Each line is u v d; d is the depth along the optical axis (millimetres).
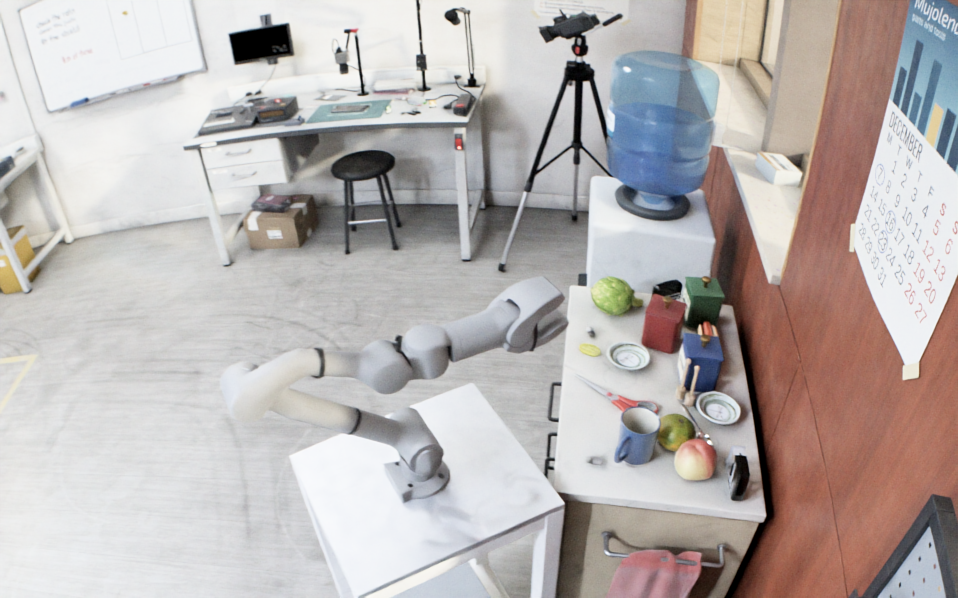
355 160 2858
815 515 1111
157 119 2951
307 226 3257
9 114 2750
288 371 983
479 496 1328
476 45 2577
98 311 3146
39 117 2816
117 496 2481
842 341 983
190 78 2736
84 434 2671
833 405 1033
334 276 3098
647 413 1352
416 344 1073
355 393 2673
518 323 1101
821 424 1092
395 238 3248
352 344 2826
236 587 2255
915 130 619
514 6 2366
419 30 2398
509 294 1125
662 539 1459
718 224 1931
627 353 1549
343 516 1317
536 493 1327
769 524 1386
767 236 1391
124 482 2514
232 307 3030
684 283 1733
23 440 2694
